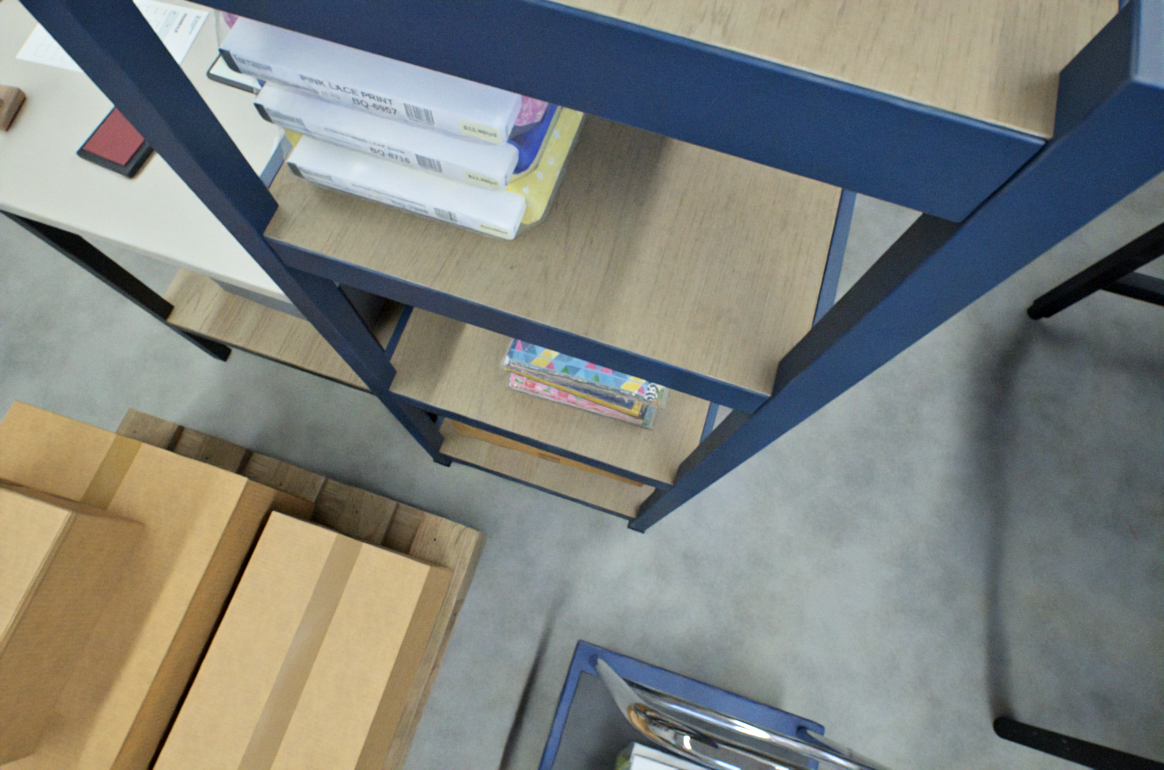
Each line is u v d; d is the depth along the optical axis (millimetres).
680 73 230
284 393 1493
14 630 778
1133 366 1559
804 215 533
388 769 1129
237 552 1022
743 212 532
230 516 970
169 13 869
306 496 1277
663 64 229
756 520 1423
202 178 443
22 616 784
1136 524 1436
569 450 894
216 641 968
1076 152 204
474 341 942
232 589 1041
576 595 1365
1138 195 1717
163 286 1573
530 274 510
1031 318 1593
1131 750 1292
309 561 1008
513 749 1270
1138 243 1293
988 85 213
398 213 525
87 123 811
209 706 940
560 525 1411
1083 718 1308
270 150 803
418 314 954
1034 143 208
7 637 771
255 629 975
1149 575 1402
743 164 547
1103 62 192
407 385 919
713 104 238
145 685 893
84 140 803
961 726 1299
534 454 1300
